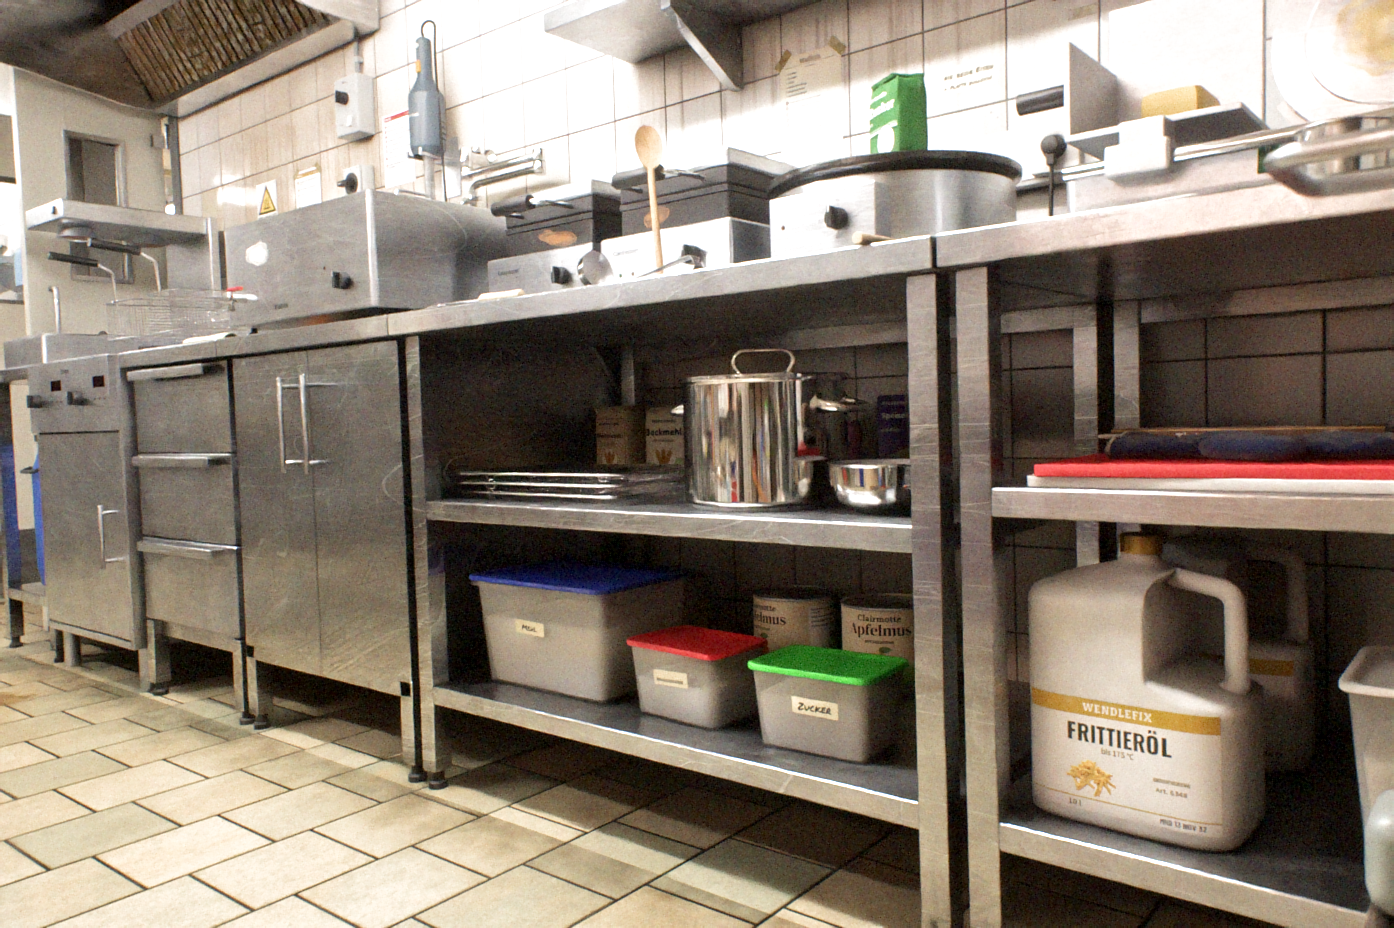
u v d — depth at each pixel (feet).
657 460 6.944
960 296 3.983
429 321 5.977
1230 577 4.522
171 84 11.946
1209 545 4.652
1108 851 3.744
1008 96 6.028
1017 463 6.108
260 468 7.508
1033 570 6.081
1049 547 6.019
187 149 12.542
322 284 6.725
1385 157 3.147
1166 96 4.098
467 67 9.132
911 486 4.159
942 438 4.099
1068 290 4.900
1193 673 3.959
